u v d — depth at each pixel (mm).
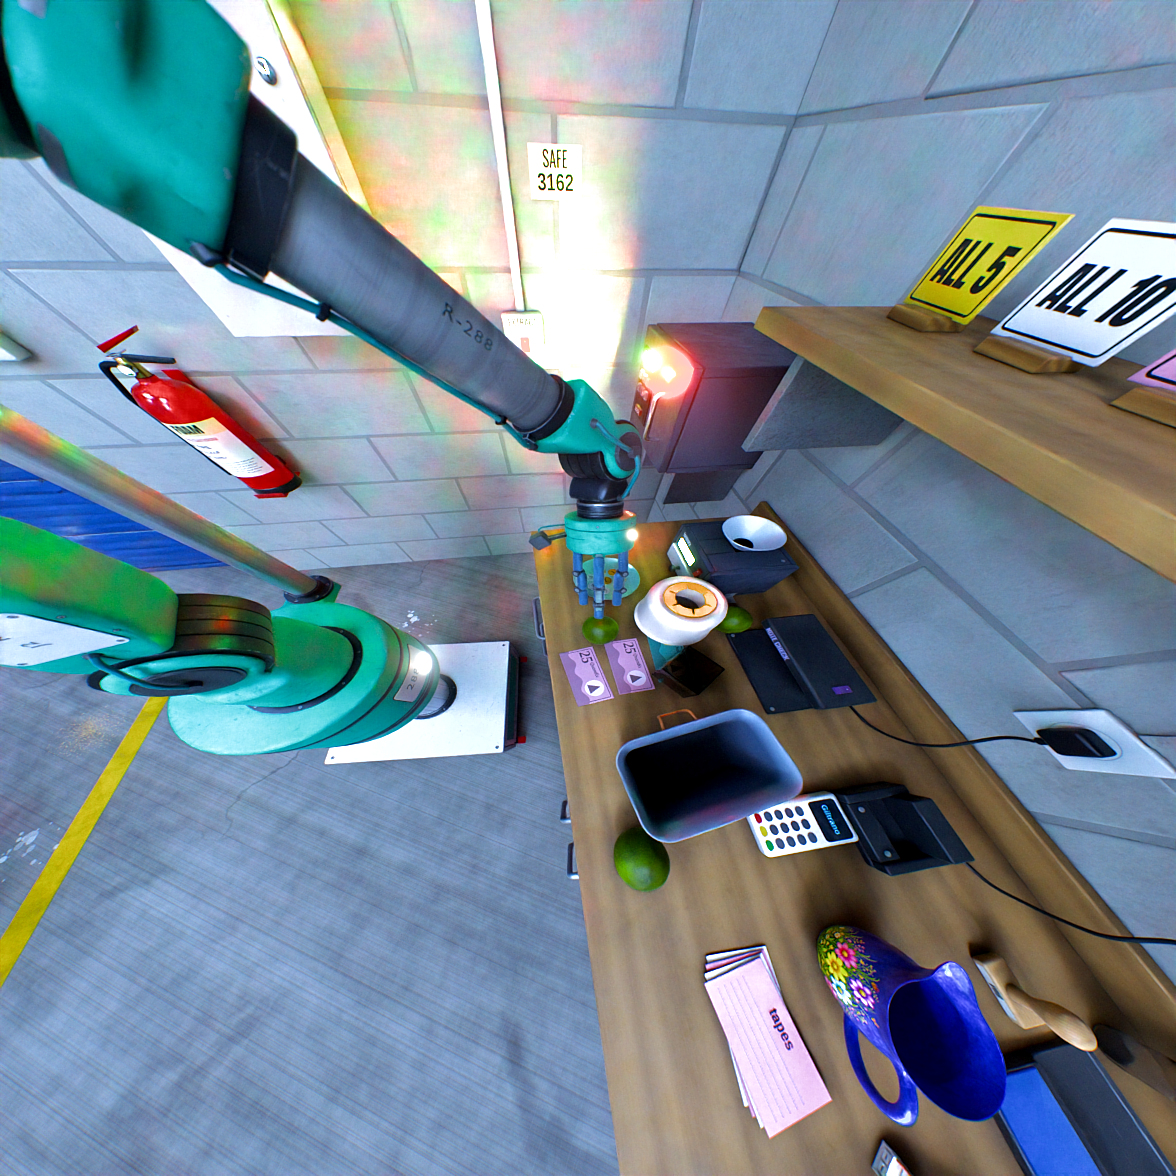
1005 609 417
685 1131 311
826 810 453
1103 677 349
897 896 417
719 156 614
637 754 507
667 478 1384
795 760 511
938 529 473
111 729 1266
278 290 166
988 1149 309
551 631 640
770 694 565
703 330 709
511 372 237
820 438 502
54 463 316
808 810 452
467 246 684
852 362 299
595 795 475
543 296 780
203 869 1027
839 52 498
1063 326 267
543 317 820
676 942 387
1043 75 326
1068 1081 332
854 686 491
